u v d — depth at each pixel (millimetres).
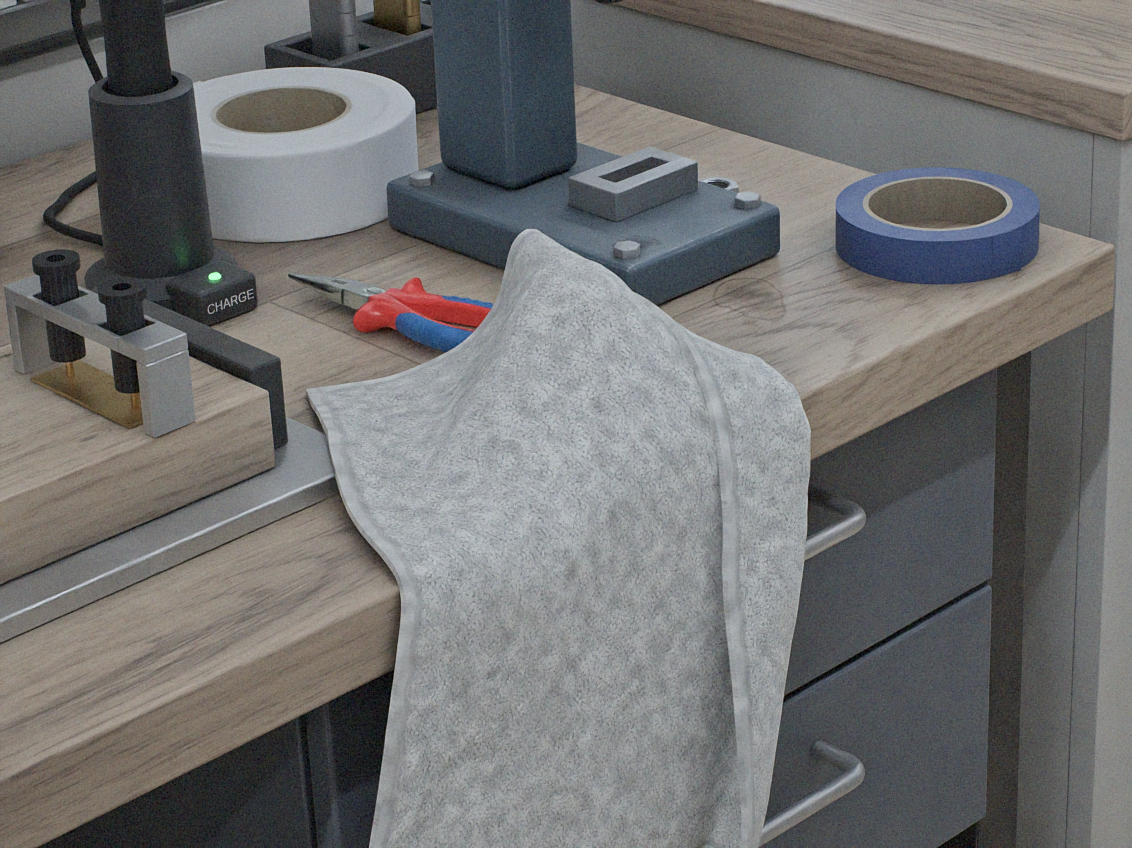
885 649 1590
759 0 1815
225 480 1326
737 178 1697
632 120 1797
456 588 1276
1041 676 1834
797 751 1558
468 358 1432
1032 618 1823
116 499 1284
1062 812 1861
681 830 1437
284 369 1476
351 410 1405
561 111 1612
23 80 1770
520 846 1356
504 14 1562
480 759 1319
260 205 1625
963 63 1707
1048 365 1742
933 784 1663
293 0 1901
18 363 1357
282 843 1358
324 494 1338
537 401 1346
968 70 1706
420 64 1813
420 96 1821
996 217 1557
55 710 1178
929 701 1635
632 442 1351
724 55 1859
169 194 1526
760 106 1850
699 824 1451
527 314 1375
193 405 1298
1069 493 1764
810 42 1793
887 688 1602
